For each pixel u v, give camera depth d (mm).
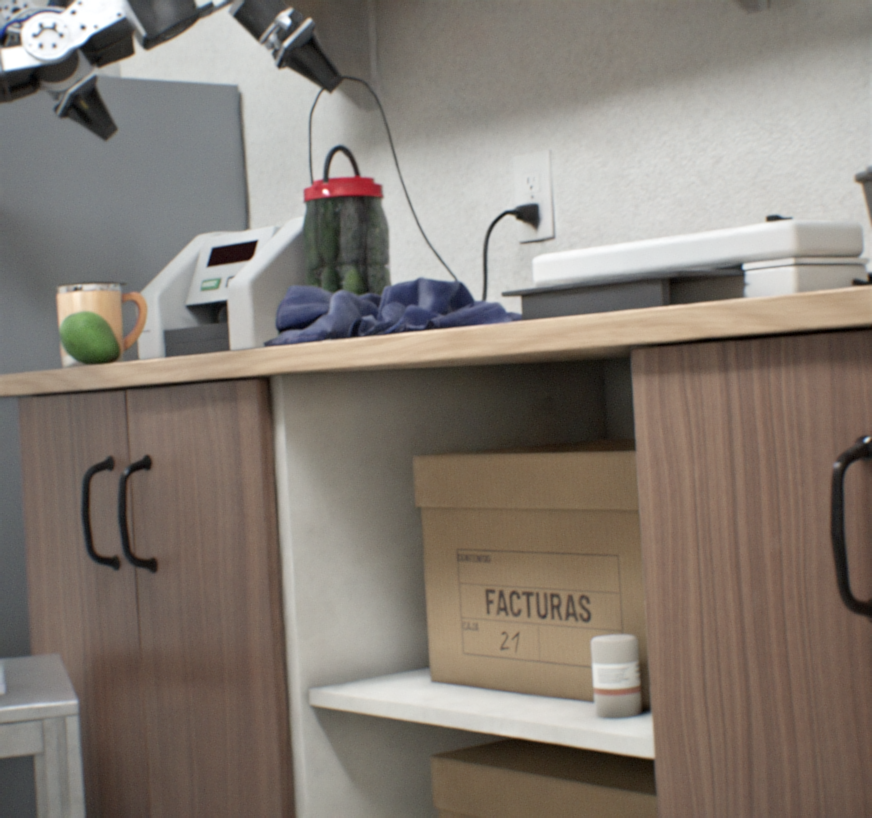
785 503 1562
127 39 2151
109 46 2144
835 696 1530
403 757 2251
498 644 2068
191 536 2292
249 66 3142
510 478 2034
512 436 2379
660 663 1682
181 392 2296
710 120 2349
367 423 2238
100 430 2457
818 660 1542
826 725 1538
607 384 2480
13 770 2847
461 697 2043
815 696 1546
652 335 1645
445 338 1866
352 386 2226
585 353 1973
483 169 2689
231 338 2526
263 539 2170
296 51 2178
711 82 2345
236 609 2221
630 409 2449
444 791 2145
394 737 2243
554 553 1991
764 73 2278
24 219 2896
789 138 2252
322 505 2192
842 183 2194
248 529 2193
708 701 1639
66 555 2544
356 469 2225
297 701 2165
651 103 2427
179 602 2321
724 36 2325
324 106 2982
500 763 2093
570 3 2536
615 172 2483
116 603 2443
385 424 2254
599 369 2479
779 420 1563
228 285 2531
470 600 2102
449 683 2137
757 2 2273
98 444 2462
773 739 1583
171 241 3058
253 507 2183
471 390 2340
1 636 2844
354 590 2216
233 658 2230
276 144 3090
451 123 2740
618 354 2164
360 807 2208
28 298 2895
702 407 1630
